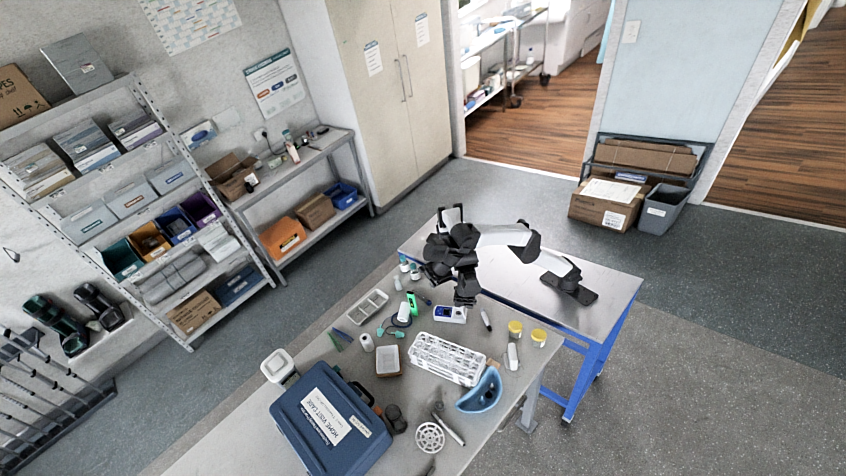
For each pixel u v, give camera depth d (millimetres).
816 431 1378
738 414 1487
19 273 2192
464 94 3359
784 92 2873
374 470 1040
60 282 2353
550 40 4210
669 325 1831
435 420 1090
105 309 2577
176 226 2487
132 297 2299
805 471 1309
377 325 1427
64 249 2291
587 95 3808
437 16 2739
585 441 1581
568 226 2535
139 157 2350
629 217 2247
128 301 2690
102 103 2114
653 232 2253
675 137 2201
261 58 2587
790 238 1972
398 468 1025
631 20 2017
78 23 1912
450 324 1325
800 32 1868
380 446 1023
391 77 2695
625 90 2244
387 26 2488
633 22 2009
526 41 4416
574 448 1575
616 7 2022
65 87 1982
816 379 1492
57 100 1964
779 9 1615
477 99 3777
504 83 3889
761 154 2474
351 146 2843
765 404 1484
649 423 1558
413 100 2940
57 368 2388
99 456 2326
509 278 1413
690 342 1743
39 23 1822
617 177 2431
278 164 2711
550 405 1729
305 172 3237
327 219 3125
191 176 2292
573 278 1207
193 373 2609
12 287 2199
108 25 1991
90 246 2028
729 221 2167
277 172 2628
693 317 1824
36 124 1678
